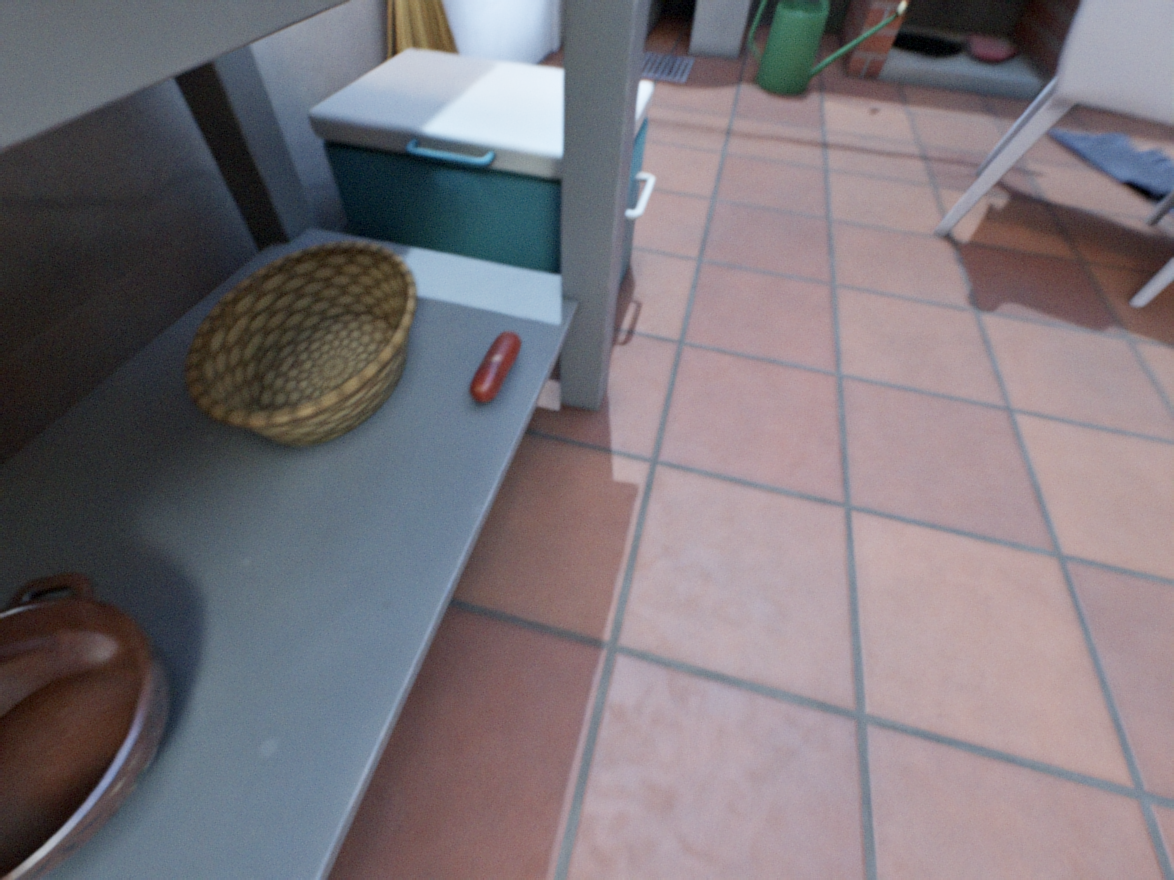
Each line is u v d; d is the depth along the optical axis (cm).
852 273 120.1
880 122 178.9
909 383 97.9
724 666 64.4
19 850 33.3
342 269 65.5
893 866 53.0
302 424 49.9
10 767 36.0
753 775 57.4
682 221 131.2
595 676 63.0
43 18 9.8
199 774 36.9
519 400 60.7
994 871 53.1
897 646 67.0
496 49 162.7
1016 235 134.6
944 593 71.8
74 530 48.0
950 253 127.6
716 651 65.5
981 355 104.0
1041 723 62.1
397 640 43.3
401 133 77.6
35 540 47.3
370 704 40.2
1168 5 89.0
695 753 58.4
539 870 51.5
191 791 36.3
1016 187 152.2
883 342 105.1
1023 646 67.7
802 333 105.7
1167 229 140.4
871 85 202.4
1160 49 92.2
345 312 67.9
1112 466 87.5
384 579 46.5
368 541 48.7
